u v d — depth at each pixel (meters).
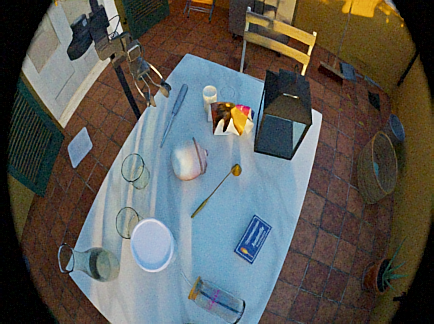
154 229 0.462
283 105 0.506
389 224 1.271
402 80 1.488
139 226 0.464
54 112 1.581
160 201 0.631
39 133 1.201
